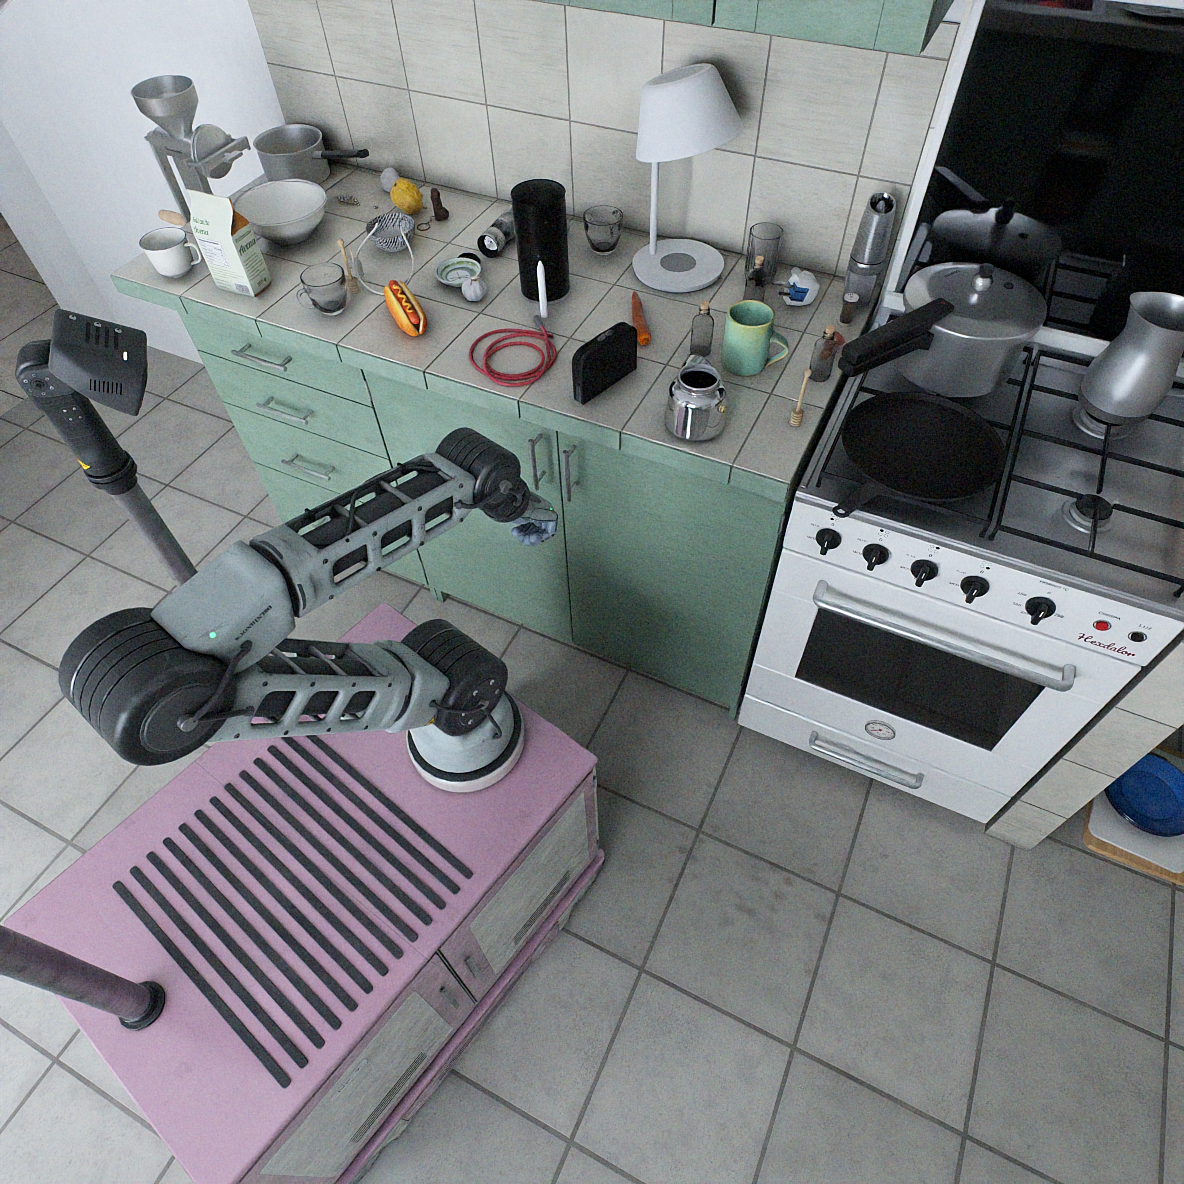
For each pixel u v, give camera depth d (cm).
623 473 147.8
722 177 157.0
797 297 153.4
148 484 256.7
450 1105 151.6
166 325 287.0
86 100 221.2
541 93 160.8
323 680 84.5
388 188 184.9
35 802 190.8
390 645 102.4
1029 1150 145.6
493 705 116.1
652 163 150.8
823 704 171.2
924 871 176.7
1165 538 122.3
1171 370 124.9
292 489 211.1
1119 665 126.2
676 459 132.7
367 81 176.6
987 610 130.1
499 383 142.0
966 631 135.8
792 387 140.3
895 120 136.5
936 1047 155.9
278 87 188.2
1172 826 176.4
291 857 118.8
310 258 169.7
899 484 124.7
